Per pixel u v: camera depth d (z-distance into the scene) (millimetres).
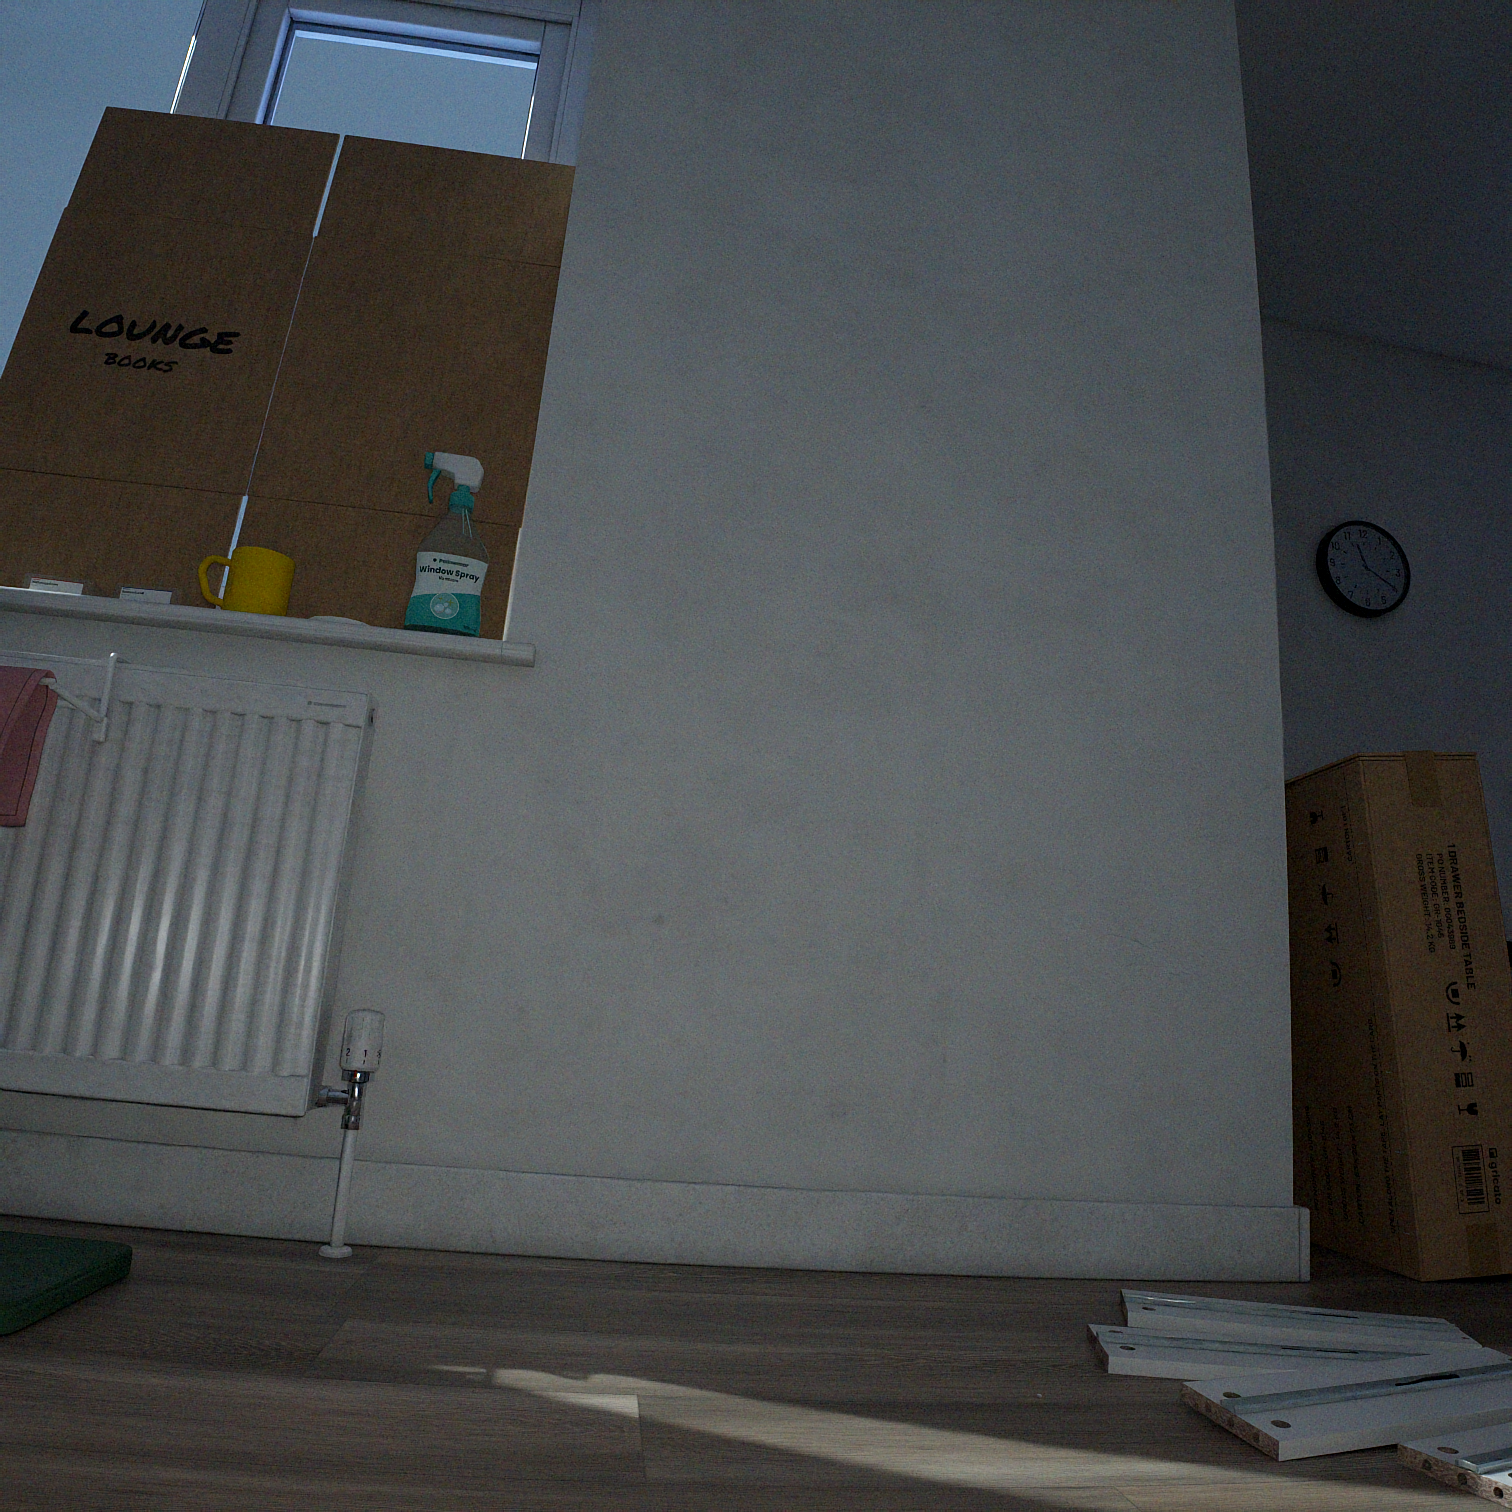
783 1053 1378
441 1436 723
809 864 1436
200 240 1664
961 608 1547
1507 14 2091
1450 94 2303
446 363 1660
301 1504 602
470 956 1349
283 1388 779
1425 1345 1065
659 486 1521
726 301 1601
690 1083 1354
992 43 1786
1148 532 1618
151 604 1352
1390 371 3166
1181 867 1510
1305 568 2967
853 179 1682
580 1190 1293
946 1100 1394
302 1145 1274
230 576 1404
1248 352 1720
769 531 1530
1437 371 3194
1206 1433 825
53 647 1356
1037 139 1753
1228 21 1881
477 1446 712
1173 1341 1015
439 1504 622
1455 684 2959
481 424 1636
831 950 1415
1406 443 3115
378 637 1384
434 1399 790
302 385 1612
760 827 1437
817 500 1551
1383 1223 1508
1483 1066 1492
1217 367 1704
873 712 1494
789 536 1533
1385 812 1567
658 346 1569
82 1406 701
